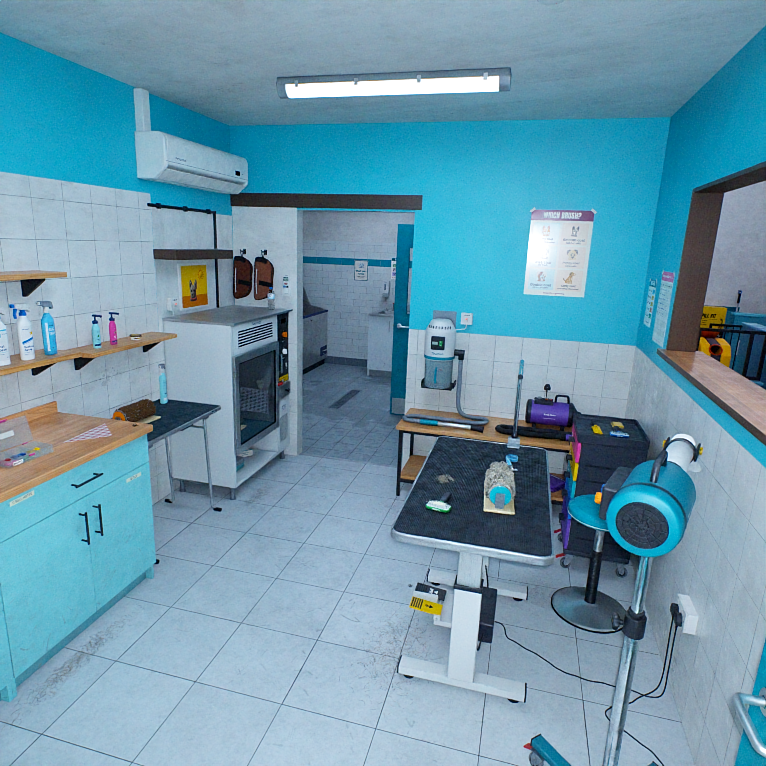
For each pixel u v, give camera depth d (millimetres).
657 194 3722
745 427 1806
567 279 3991
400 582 3131
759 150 2062
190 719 2191
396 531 2082
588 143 3760
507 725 2217
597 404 4139
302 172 4322
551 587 3136
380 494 4223
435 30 2298
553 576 3242
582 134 3757
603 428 3269
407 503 2311
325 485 4344
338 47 2540
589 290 3971
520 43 2409
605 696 2380
